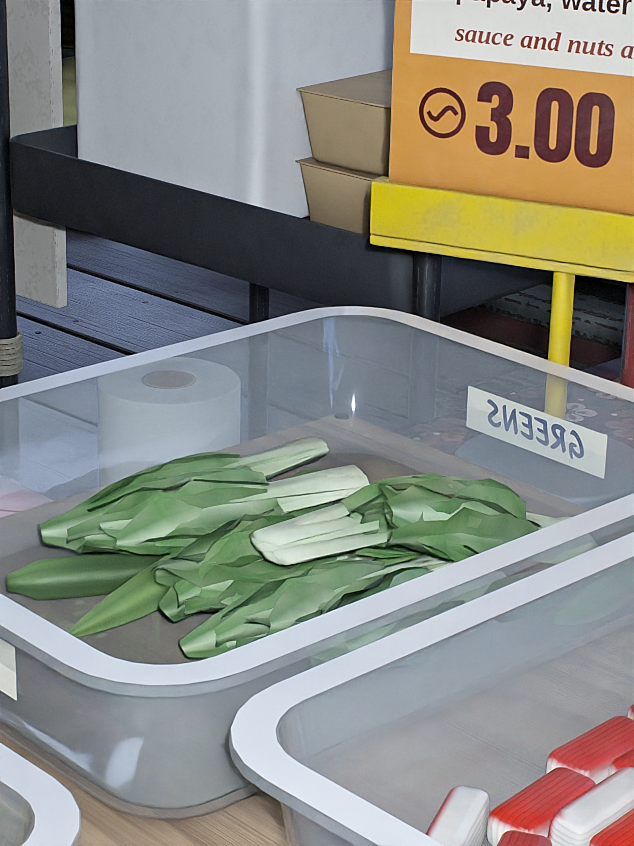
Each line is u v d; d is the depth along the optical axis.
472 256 1.084
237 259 1.351
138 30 1.470
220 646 0.817
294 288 1.320
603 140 1.038
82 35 1.512
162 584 0.865
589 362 2.744
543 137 1.052
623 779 0.713
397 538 0.823
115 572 0.883
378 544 0.863
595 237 1.050
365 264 1.271
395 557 0.903
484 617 0.724
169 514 0.878
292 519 0.854
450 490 0.859
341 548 0.847
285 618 0.809
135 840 0.711
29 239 1.680
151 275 3.019
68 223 1.465
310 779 0.617
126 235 1.423
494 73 1.052
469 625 0.718
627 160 1.036
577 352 2.754
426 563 0.879
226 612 0.823
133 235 1.418
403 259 1.254
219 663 0.687
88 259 3.091
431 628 0.715
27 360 2.657
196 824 0.722
